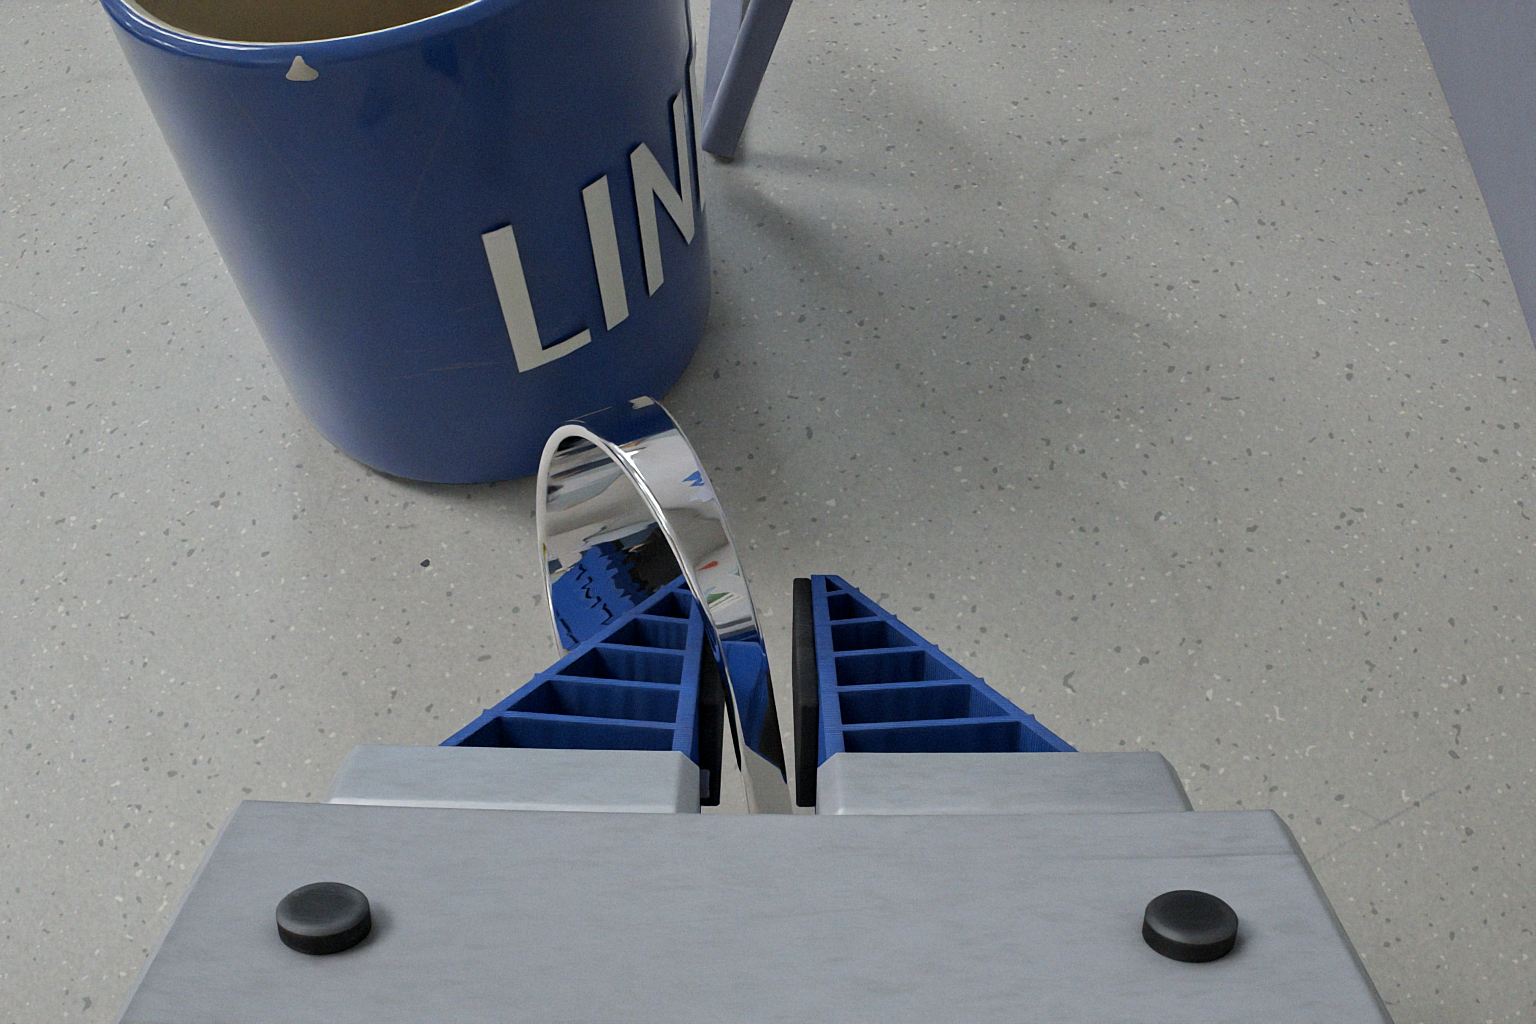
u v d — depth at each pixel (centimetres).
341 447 25.6
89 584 25.1
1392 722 22.7
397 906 9.8
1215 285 27.5
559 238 21.3
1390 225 28.1
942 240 28.3
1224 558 24.4
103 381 27.5
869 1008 8.9
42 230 29.8
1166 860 10.4
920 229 28.4
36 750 23.5
